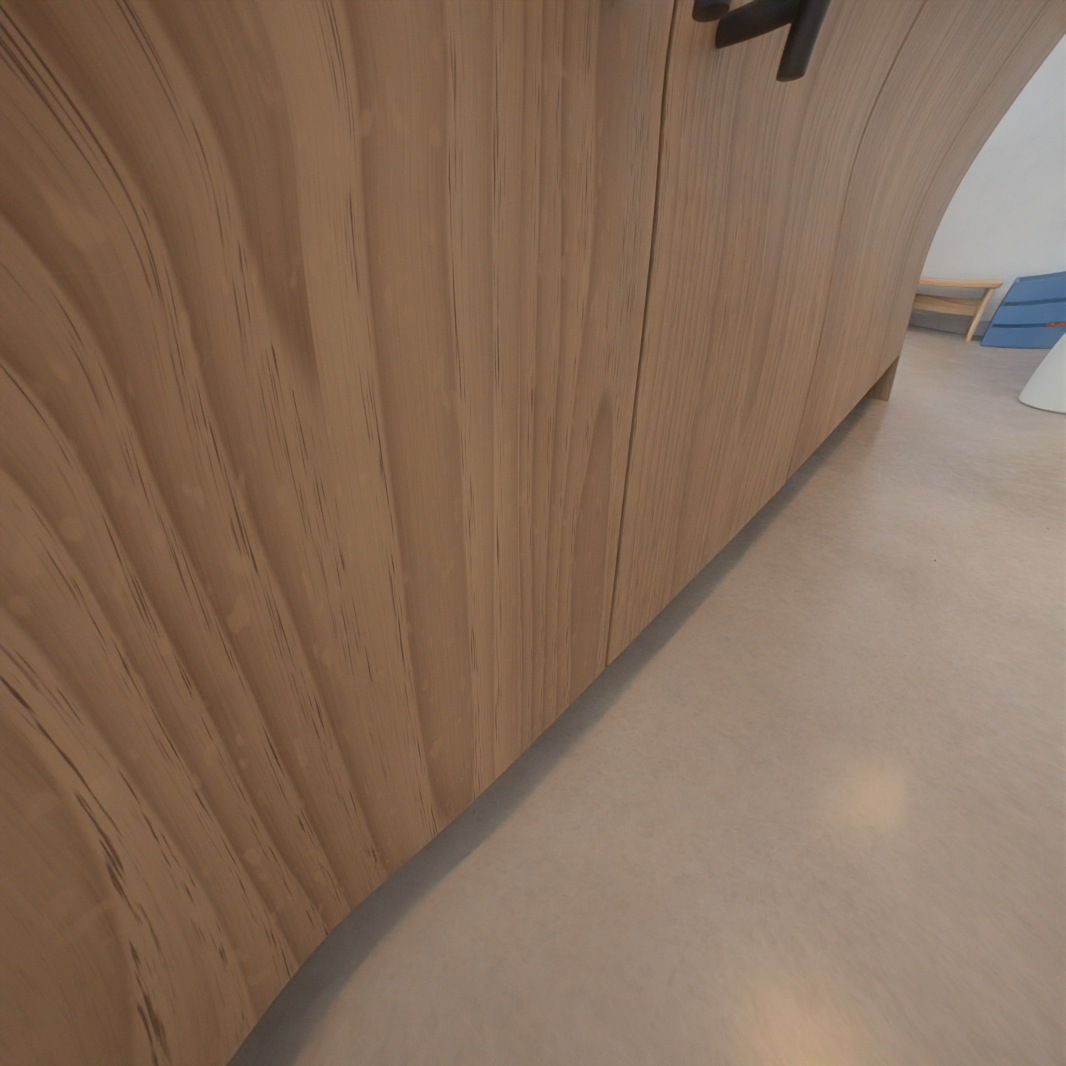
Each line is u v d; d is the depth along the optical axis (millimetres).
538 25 166
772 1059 316
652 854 407
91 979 161
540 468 251
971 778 461
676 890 381
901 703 535
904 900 379
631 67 207
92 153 101
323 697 193
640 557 383
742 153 307
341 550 178
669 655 599
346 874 236
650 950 345
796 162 380
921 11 465
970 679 561
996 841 422
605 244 234
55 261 100
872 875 389
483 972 332
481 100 159
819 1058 320
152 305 112
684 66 234
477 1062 305
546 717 347
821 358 620
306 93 121
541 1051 307
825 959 348
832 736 503
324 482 165
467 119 158
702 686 561
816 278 507
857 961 350
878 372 1088
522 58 165
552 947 346
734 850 408
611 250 239
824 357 631
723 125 279
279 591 165
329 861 223
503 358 208
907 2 431
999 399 1521
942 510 902
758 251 371
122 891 155
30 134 97
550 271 212
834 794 447
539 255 205
